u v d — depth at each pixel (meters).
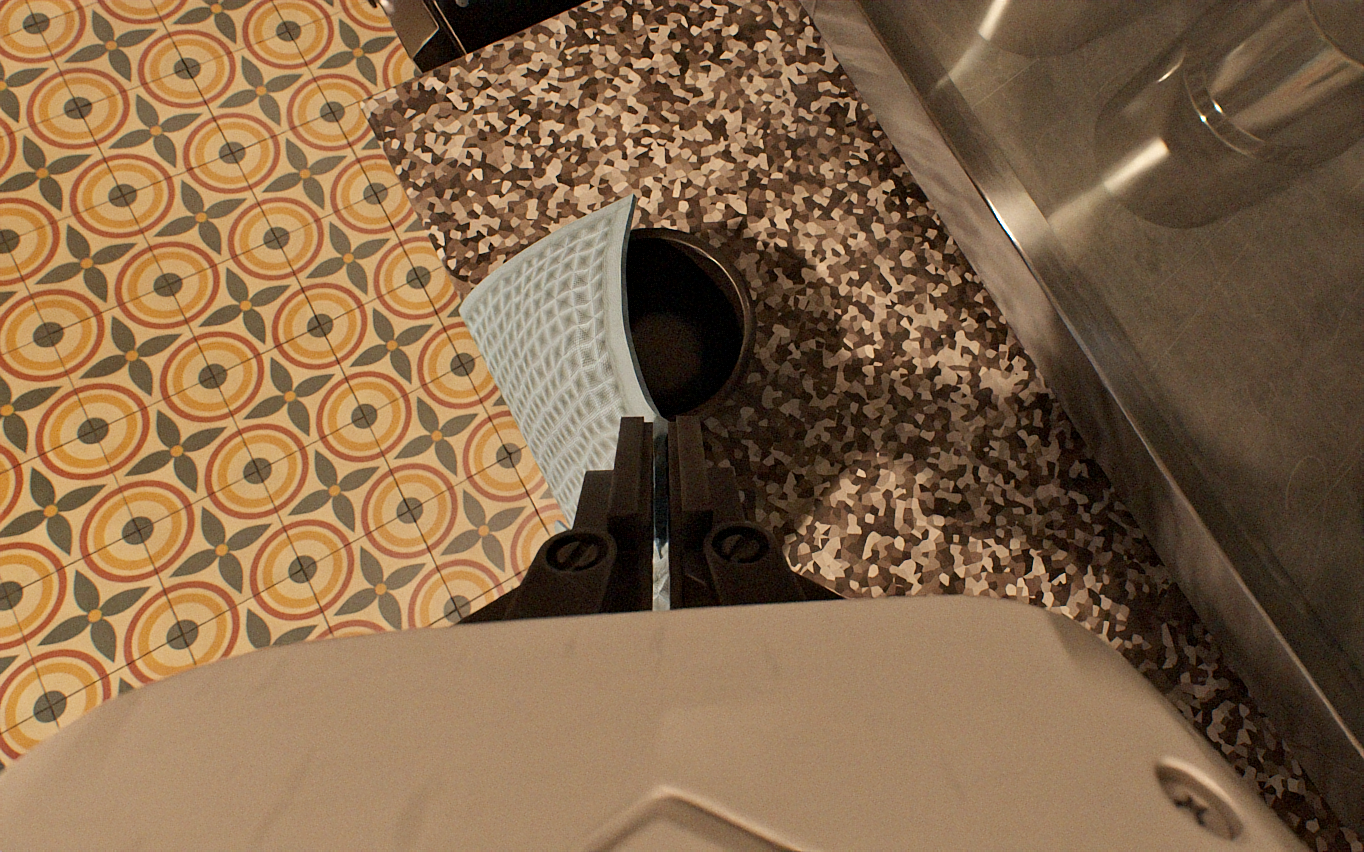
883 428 0.257
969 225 0.239
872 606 0.059
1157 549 0.235
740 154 0.275
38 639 0.966
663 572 0.159
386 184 1.131
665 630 0.054
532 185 0.266
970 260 0.251
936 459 0.256
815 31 0.289
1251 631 0.211
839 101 0.283
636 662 0.050
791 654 0.052
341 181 1.126
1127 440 0.218
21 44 1.131
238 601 0.991
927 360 0.264
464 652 0.050
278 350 1.065
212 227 1.096
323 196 1.119
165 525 1.004
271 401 1.049
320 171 1.127
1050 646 0.056
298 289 1.086
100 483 1.010
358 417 1.053
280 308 1.078
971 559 0.250
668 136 0.274
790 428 0.255
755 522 0.247
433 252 1.114
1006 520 0.254
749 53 0.285
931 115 0.227
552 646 0.051
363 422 1.053
